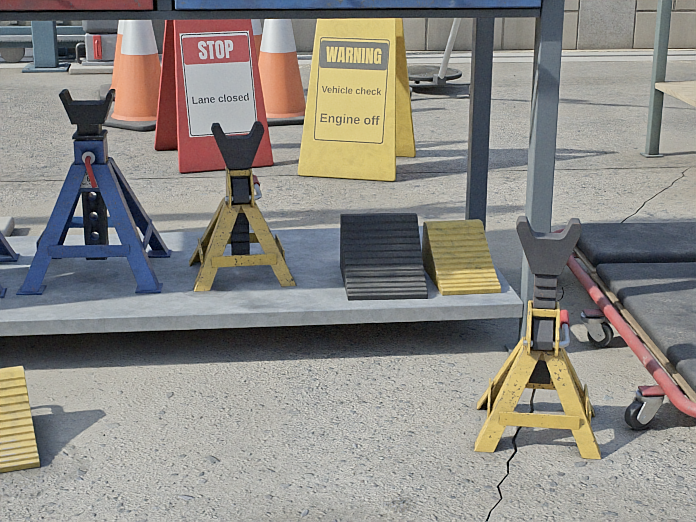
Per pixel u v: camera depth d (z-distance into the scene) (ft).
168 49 12.082
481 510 5.494
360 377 6.950
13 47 18.378
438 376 6.971
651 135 12.471
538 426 6.029
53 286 7.412
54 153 12.519
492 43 8.295
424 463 5.932
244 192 7.372
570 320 7.870
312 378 6.931
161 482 5.729
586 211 10.461
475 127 8.468
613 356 7.280
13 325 6.852
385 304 7.137
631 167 12.074
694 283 7.575
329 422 6.372
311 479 5.767
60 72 17.696
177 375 6.961
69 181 7.342
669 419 6.434
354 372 7.020
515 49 20.204
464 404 6.602
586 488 5.699
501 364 7.149
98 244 7.566
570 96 16.008
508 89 16.511
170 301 7.163
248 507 5.507
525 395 6.722
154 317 6.936
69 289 7.360
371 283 7.284
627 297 7.326
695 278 7.670
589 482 5.756
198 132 11.719
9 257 7.927
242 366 7.095
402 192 11.054
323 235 8.507
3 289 7.313
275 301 7.175
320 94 11.534
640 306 7.160
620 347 7.421
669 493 5.657
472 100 8.433
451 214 10.339
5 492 5.627
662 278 7.666
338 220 10.136
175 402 6.603
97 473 5.812
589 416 6.045
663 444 6.149
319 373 7.002
